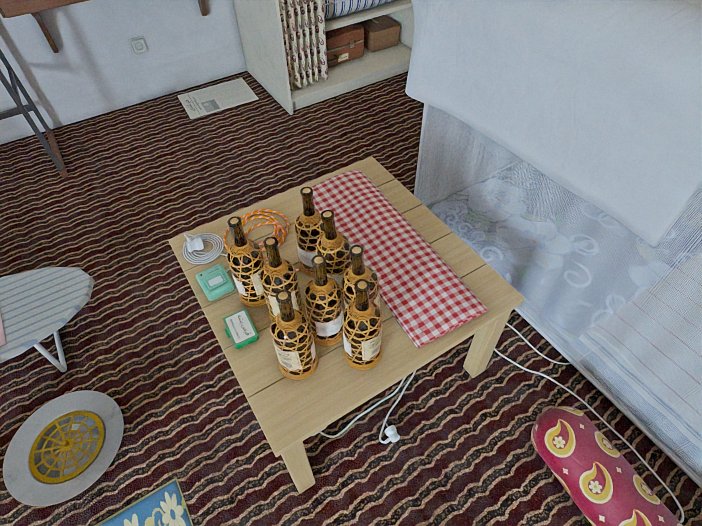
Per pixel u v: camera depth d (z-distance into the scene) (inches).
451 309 44.24
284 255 50.06
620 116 36.97
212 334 62.77
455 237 51.36
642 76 34.01
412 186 82.10
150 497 49.55
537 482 49.91
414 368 41.24
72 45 88.22
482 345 52.14
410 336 43.10
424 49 52.16
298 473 44.51
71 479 47.89
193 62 102.70
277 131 93.94
